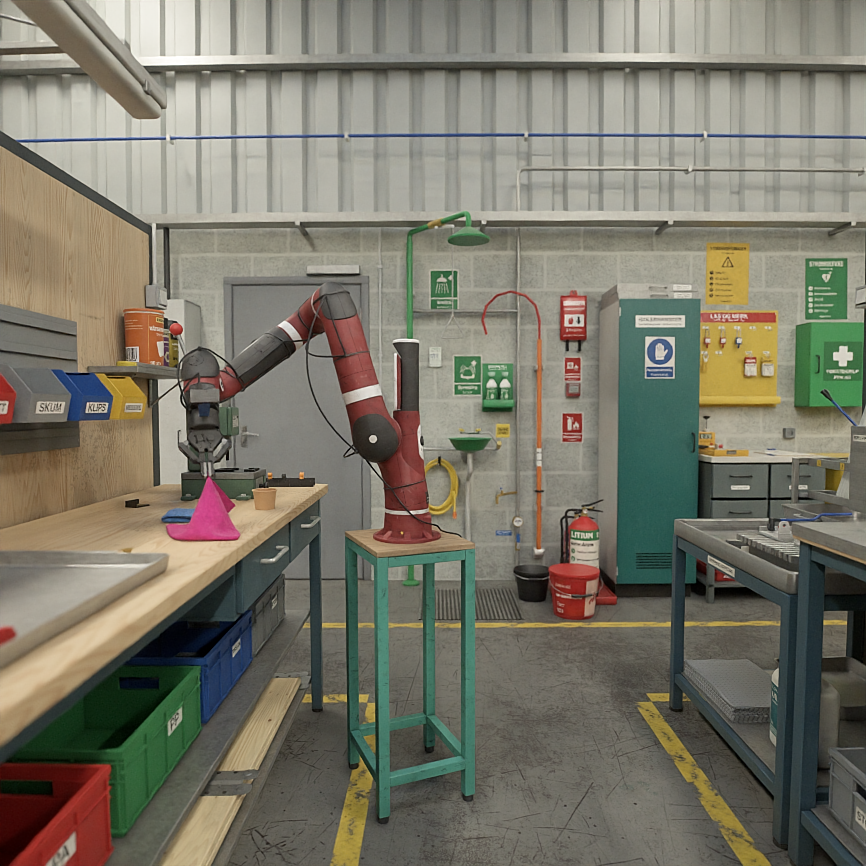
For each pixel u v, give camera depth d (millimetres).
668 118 4471
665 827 1806
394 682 2796
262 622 2135
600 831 1792
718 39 4404
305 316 1855
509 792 1983
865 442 2078
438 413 4422
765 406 4396
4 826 1110
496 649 3178
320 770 2108
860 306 2442
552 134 4259
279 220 4127
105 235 2114
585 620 3607
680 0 4392
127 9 4431
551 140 4443
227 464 4435
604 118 4434
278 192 4507
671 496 3950
